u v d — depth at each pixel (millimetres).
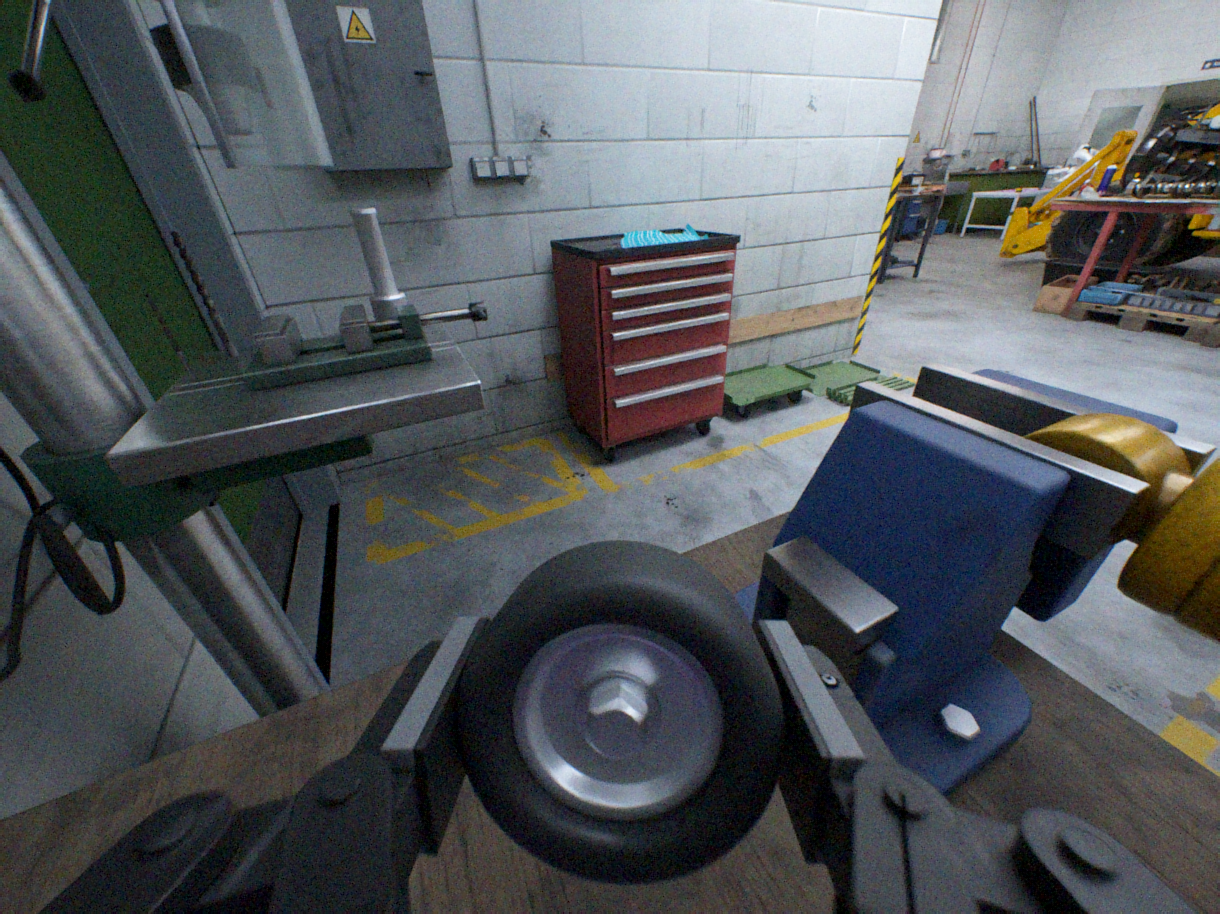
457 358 495
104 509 423
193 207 1416
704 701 83
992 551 188
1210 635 169
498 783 83
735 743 79
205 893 56
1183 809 227
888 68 2405
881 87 2438
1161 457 188
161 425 379
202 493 466
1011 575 210
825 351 3182
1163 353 3133
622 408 2020
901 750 240
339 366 458
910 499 215
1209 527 158
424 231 1835
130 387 436
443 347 532
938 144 8244
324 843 56
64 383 387
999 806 231
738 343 2808
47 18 408
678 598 77
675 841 81
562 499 1984
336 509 1991
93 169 1146
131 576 639
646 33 1859
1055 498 187
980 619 239
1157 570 171
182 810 59
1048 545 280
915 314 4202
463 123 1732
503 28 1658
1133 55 7591
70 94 1139
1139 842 216
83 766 490
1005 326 3787
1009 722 250
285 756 266
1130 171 3439
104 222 1128
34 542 507
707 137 2156
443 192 1804
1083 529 189
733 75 2080
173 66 345
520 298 2117
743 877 212
